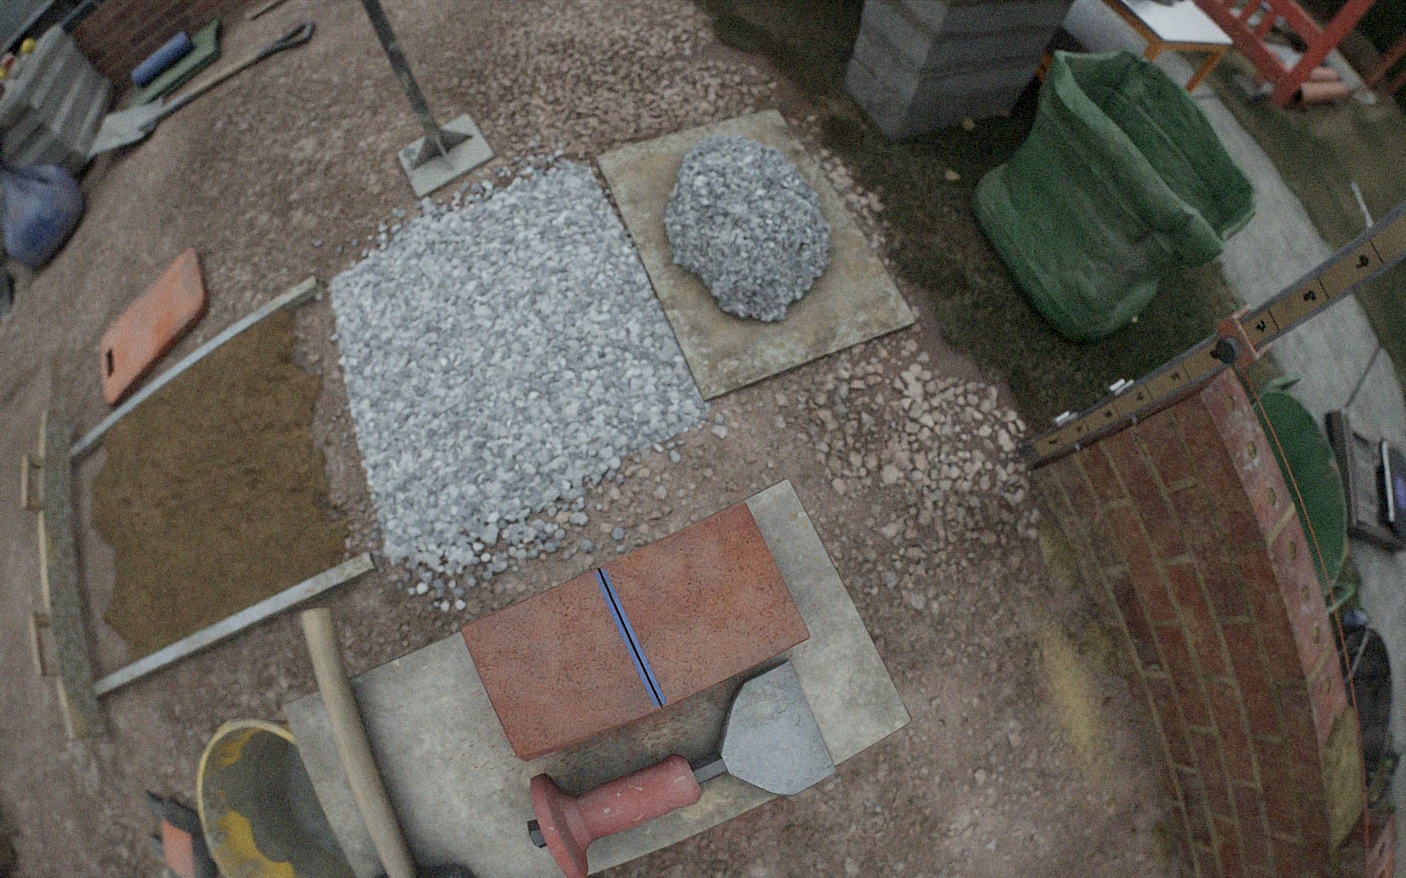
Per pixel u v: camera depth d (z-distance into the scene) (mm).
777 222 886
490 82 1214
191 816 673
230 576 817
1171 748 691
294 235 1078
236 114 1258
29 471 727
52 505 781
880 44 991
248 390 898
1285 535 456
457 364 964
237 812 549
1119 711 784
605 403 943
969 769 770
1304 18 935
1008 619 845
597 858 350
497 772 369
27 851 547
